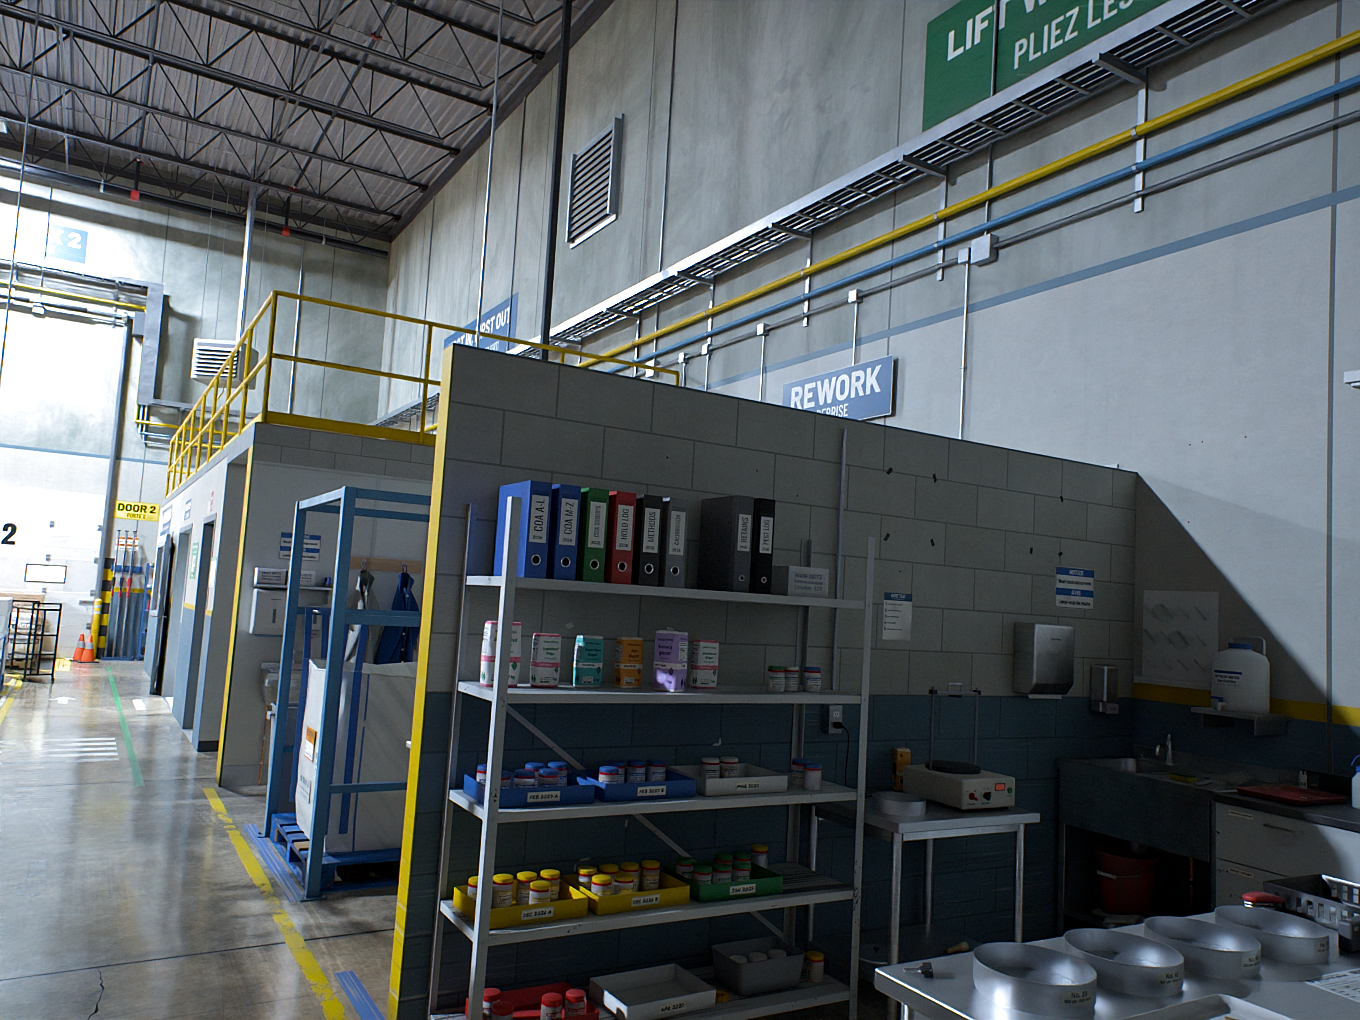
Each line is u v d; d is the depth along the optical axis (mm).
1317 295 4686
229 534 9064
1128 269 5552
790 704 4131
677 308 9947
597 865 3649
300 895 4941
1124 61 5460
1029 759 4858
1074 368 5792
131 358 18261
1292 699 4608
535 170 13803
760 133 8930
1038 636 4736
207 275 18965
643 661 3782
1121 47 5360
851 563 4333
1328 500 4556
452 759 3381
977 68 6692
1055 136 6080
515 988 3471
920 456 4571
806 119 8338
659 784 3383
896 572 4466
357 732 5310
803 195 8271
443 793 3367
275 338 19531
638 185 10970
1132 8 5702
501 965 3448
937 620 4583
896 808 3764
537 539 3213
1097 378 5652
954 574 4652
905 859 4420
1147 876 4749
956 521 4673
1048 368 5950
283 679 6125
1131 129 5530
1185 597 5073
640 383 3826
